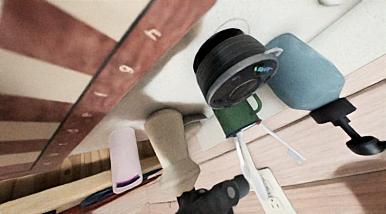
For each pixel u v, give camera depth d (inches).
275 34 6.10
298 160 7.50
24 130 2.47
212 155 15.55
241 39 4.03
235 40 4.02
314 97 5.05
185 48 4.58
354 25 6.76
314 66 5.00
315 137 8.44
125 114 6.67
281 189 9.68
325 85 4.77
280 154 10.02
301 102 5.47
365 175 6.81
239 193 3.35
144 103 6.55
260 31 5.46
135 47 2.02
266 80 5.08
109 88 2.52
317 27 7.19
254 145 11.67
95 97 2.56
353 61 6.79
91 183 10.41
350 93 7.35
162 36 2.06
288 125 9.78
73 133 3.31
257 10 4.40
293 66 5.44
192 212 2.40
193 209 2.46
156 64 4.65
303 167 8.87
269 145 10.68
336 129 7.68
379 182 6.37
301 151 9.00
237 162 12.93
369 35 6.36
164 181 6.03
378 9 6.14
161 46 2.21
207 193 3.03
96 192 13.41
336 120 5.13
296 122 9.36
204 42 4.71
